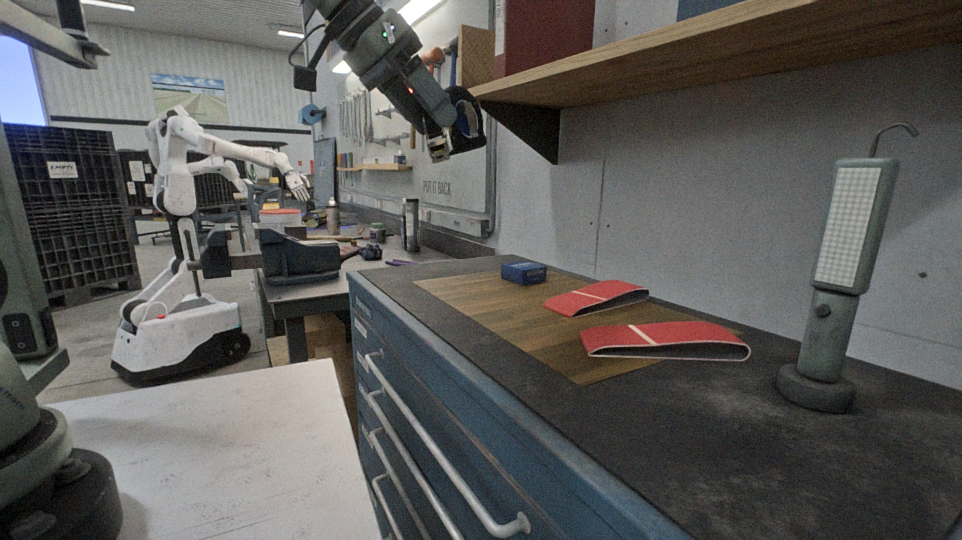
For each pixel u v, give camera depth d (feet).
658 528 1.023
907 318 1.985
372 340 3.055
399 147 7.183
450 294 2.862
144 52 45.992
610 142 3.378
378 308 2.798
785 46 1.834
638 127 3.137
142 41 45.713
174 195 8.130
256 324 11.287
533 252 4.421
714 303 2.788
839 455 1.281
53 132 11.781
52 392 7.771
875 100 1.993
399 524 3.000
